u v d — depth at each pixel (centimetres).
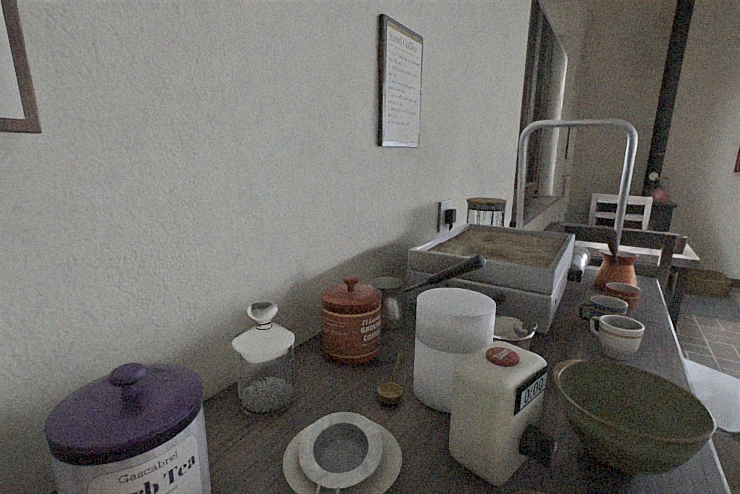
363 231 75.1
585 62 397.2
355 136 68.8
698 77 355.7
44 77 31.3
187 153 42.3
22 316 32.0
